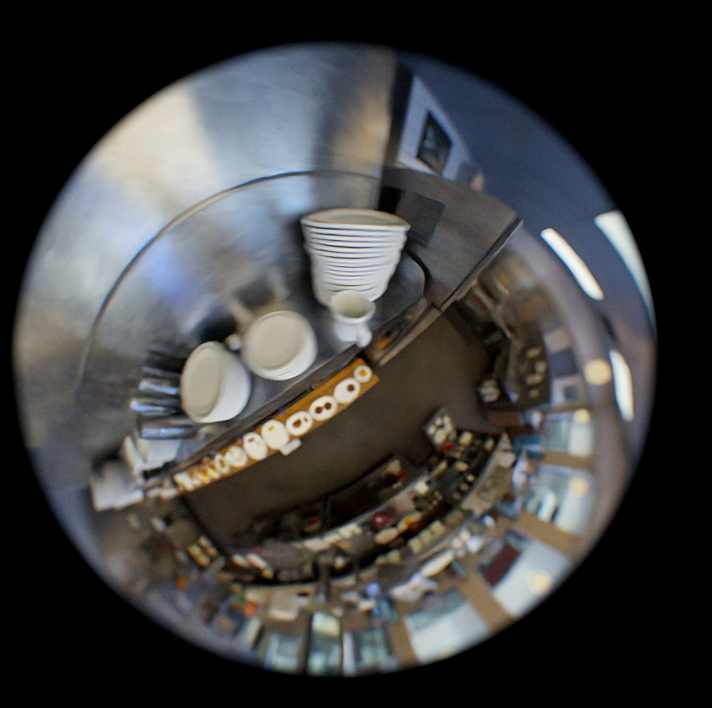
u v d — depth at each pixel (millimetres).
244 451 844
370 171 101
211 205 61
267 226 157
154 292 83
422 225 190
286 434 924
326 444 1658
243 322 325
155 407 147
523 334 1169
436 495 629
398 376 1979
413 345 2160
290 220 170
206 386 193
